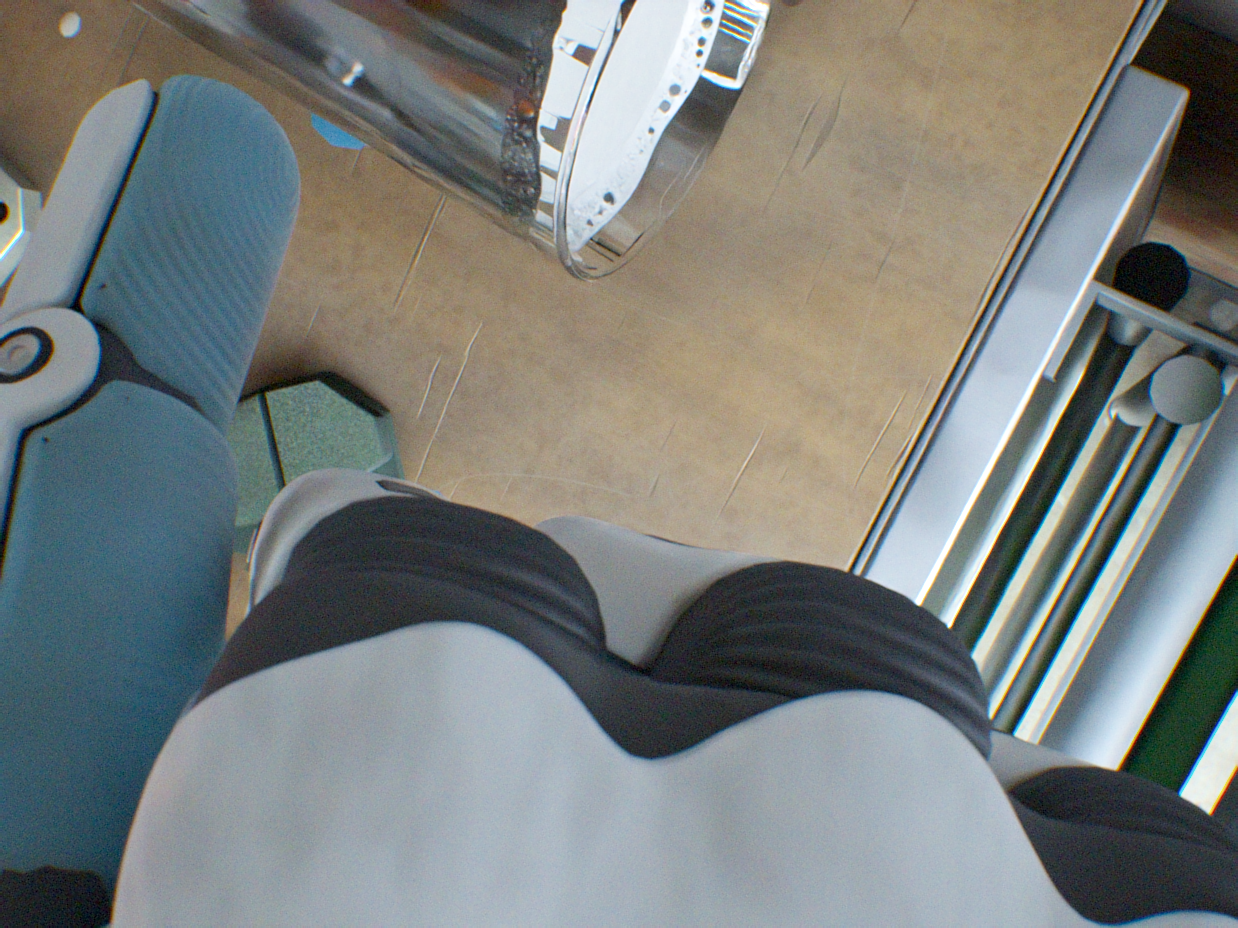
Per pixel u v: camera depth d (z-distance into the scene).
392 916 0.059
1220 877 0.077
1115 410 0.882
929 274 0.317
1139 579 0.398
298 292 0.347
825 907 0.065
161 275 0.098
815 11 0.320
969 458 0.419
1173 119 0.404
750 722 0.070
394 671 0.064
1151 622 0.394
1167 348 1.161
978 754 0.073
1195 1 0.476
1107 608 1.019
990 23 0.313
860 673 0.073
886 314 0.320
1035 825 0.077
